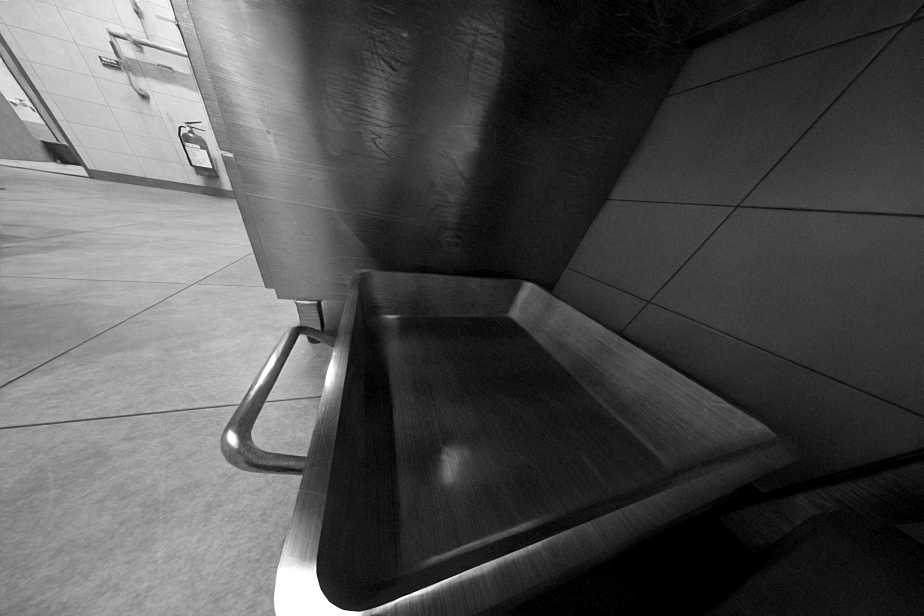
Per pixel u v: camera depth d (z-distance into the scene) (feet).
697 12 1.112
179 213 4.847
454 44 0.977
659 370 0.979
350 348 0.735
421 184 1.288
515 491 0.743
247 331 1.806
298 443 1.121
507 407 1.057
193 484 0.916
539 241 1.739
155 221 4.042
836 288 0.842
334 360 0.657
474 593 0.306
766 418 0.989
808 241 0.897
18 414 1.033
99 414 1.089
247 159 1.043
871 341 0.782
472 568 0.327
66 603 0.640
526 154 1.326
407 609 0.285
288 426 1.188
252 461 0.602
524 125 1.231
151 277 2.301
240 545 0.791
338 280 1.530
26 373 1.208
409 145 1.160
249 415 0.665
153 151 6.826
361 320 1.165
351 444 0.638
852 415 0.812
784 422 0.945
